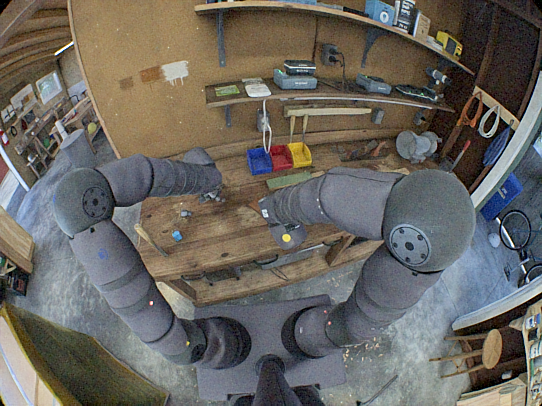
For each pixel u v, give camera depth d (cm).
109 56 49.3
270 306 58.0
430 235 12.1
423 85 102.7
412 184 14.3
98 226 18.9
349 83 82.7
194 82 75.6
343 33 70.8
